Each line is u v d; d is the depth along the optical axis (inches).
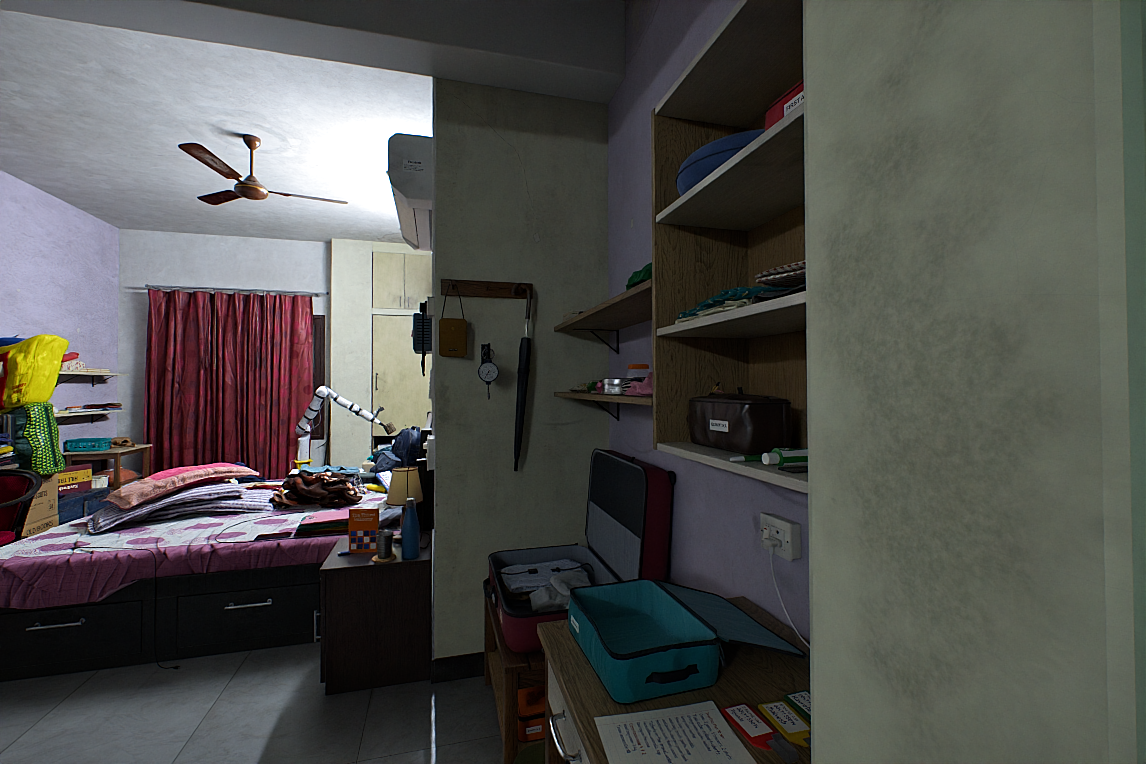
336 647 80.86
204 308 210.74
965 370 6.14
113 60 100.69
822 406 8.41
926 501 6.62
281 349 218.33
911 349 6.84
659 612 45.02
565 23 82.66
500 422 87.68
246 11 70.42
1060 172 5.21
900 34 7.01
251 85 109.21
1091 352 4.96
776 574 47.14
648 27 75.94
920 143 6.71
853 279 7.79
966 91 6.13
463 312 86.33
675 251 48.87
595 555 81.57
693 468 62.42
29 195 162.16
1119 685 4.77
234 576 93.27
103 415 198.32
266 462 214.87
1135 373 4.74
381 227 207.52
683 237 49.12
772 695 34.75
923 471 6.67
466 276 86.57
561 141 91.54
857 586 7.71
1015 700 5.60
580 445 91.47
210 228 208.13
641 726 31.61
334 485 124.92
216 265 217.02
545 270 90.31
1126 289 4.76
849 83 7.87
